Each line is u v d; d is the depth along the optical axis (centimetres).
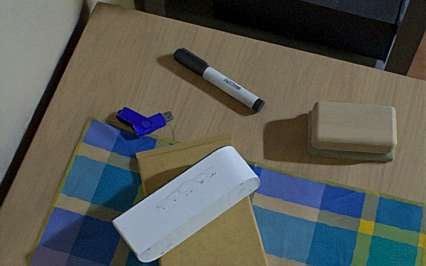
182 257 81.4
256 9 125.7
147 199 78.6
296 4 121.0
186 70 93.9
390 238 83.0
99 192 86.0
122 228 77.1
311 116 89.3
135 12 98.3
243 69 93.9
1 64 80.2
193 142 88.4
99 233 83.7
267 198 85.5
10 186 91.5
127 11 98.4
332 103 86.7
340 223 84.0
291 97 91.9
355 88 92.4
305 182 86.4
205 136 89.5
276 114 90.8
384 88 92.4
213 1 127.6
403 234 83.2
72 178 86.9
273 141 89.0
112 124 90.2
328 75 93.3
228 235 82.5
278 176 86.8
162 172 86.2
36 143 89.2
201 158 87.0
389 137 84.4
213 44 95.7
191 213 77.9
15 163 91.1
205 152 87.4
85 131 89.8
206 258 81.3
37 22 86.6
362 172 87.0
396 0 119.6
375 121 85.4
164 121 89.4
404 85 92.5
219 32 96.6
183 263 81.0
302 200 85.3
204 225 82.8
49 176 87.2
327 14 120.7
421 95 91.8
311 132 87.3
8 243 83.3
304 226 83.8
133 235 76.8
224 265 80.9
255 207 84.9
